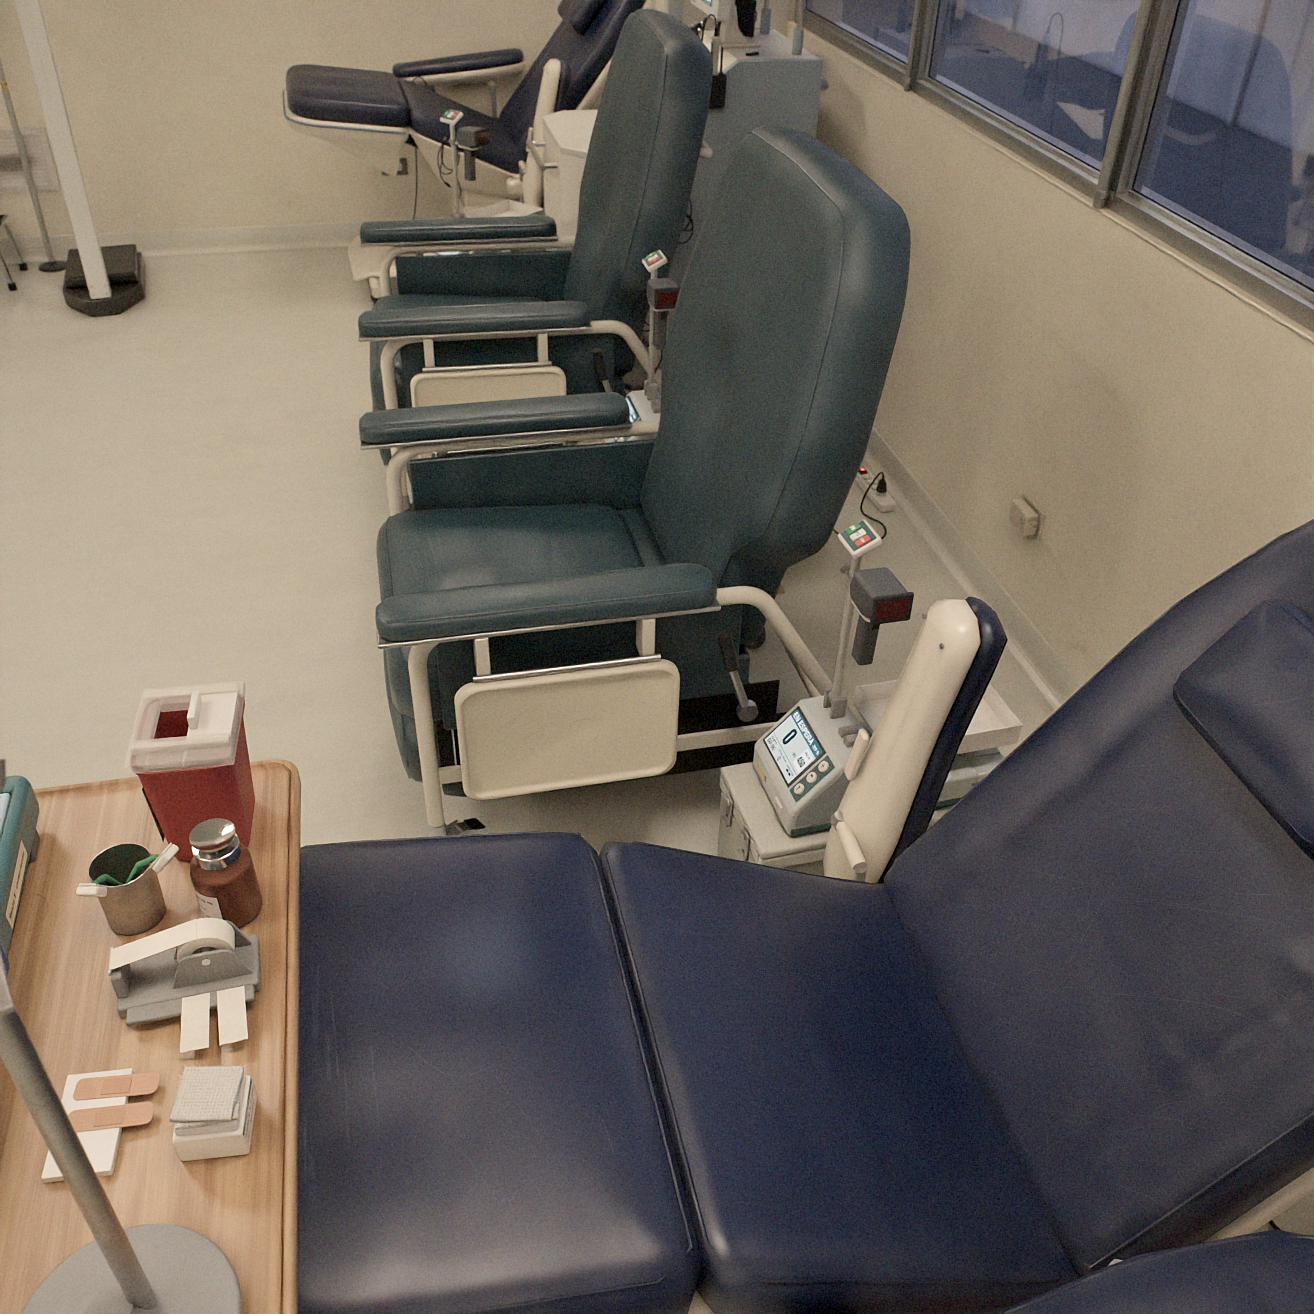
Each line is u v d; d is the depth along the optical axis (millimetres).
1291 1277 1038
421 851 1429
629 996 1311
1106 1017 1349
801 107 3706
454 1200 1084
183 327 4689
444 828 2348
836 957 1529
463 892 1382
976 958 1516
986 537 3260
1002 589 3199
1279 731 1243
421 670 2105
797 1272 1127
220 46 4920
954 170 3194
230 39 4913
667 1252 1080
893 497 3775
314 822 2578
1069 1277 1271
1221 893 1298
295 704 2888
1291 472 2113
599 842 2556
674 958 1390
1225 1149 1196
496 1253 1053
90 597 3218
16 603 3186
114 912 1191
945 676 1623
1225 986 1256
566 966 1318
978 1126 1399
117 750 2740
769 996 1404
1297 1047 1180
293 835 1323
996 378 3105
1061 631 2936
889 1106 1354
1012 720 2109
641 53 3048
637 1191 1120
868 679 3031
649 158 2922
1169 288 2382
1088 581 2793
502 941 1330
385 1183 1088
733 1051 1309
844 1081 1350
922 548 3538
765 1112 1258
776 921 1528
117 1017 1136
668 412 2521
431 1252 1045
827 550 3514
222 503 3628
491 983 1278
